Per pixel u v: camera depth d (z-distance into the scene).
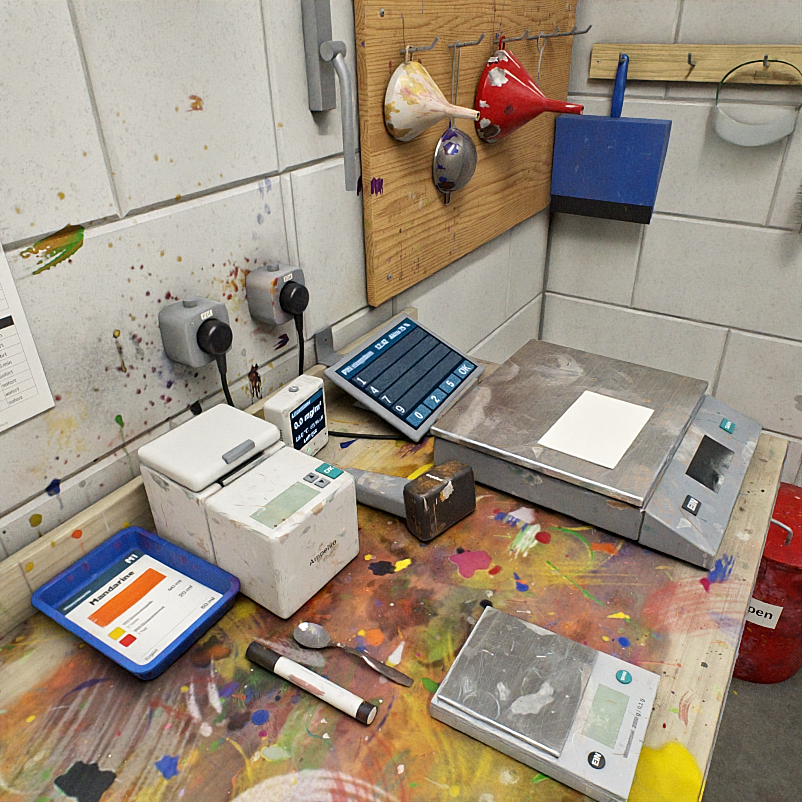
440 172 1.121
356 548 0.750
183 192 0.741
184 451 0.708
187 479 0.672
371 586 0.724
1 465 0.647
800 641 1.548
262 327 0.909
